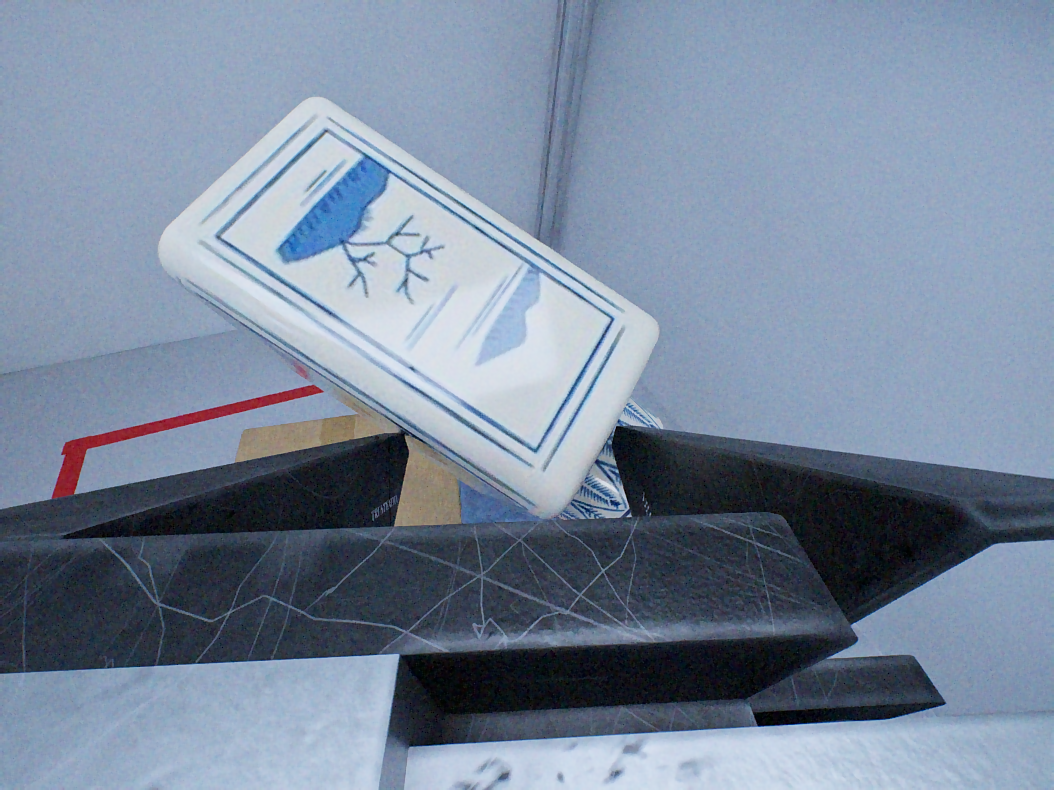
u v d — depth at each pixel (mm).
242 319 99
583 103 631
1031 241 263
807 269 395
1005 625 331
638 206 584
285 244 98
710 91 435
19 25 397
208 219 96
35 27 401
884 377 361
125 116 470
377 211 105
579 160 681
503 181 719
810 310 403
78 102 448
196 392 612
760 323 458
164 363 647
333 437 569
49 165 473
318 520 66
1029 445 290
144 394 602
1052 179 249
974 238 286
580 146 668
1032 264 265
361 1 483
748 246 445
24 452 525
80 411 574
